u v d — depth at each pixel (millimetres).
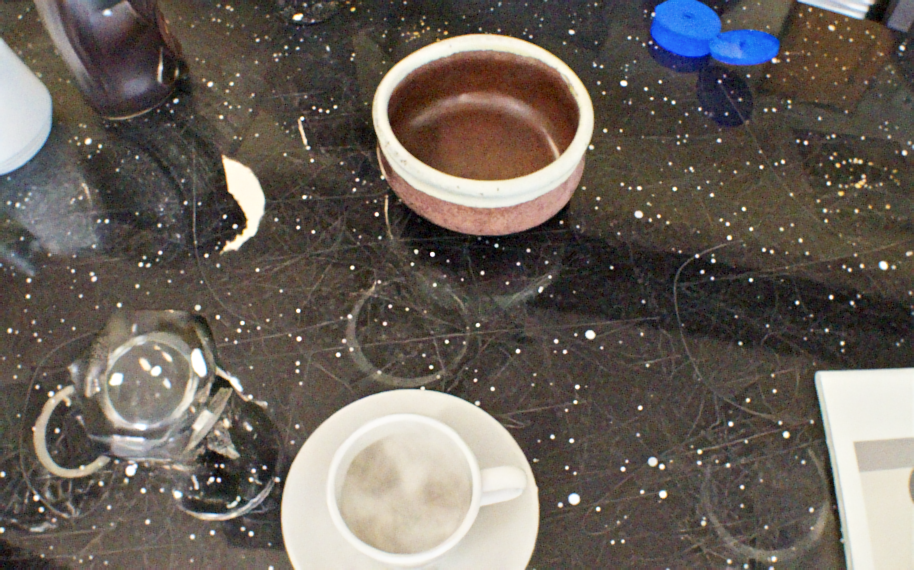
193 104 460
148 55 426
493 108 435
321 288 385
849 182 429
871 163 438
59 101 467
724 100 464
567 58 482
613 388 356
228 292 384
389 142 358
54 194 421
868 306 380
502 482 278
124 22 389
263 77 473
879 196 423
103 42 392
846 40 508
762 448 338
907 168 437
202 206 415
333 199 417
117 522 316
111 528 315
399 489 314
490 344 369
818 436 340
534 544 316
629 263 395
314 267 392
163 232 405
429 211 372
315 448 322
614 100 461
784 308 380
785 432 342
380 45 489
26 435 337
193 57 486
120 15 384
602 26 502
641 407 350
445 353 366
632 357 365
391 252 398
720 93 468
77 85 432
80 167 433
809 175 431
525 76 415
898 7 1417
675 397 353
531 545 299
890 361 362
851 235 407
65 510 318
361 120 450
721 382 357
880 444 330
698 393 354
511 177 410
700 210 414
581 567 310
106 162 435
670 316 377
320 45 489
